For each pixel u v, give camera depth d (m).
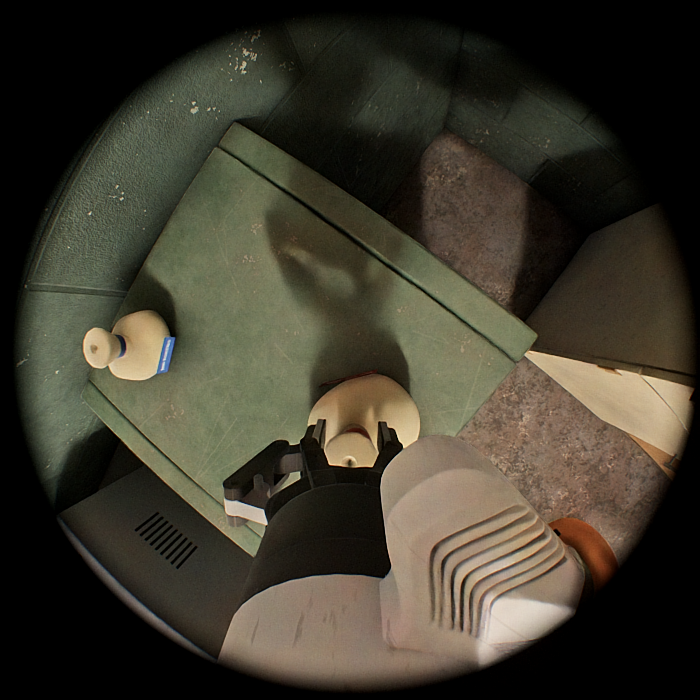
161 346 0.332
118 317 0.383
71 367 0.374
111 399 0.396
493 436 1.186
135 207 0.319
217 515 0.387
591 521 1.154
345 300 0.339
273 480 0.187
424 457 0.060
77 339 0.358
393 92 0.622
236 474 0.159
